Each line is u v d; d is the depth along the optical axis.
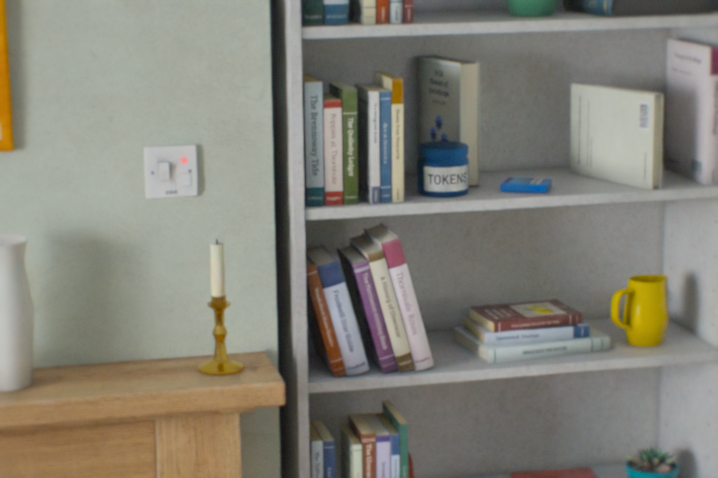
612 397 3.208
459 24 2.699
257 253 2.717
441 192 2.789
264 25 2.641
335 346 2.783
